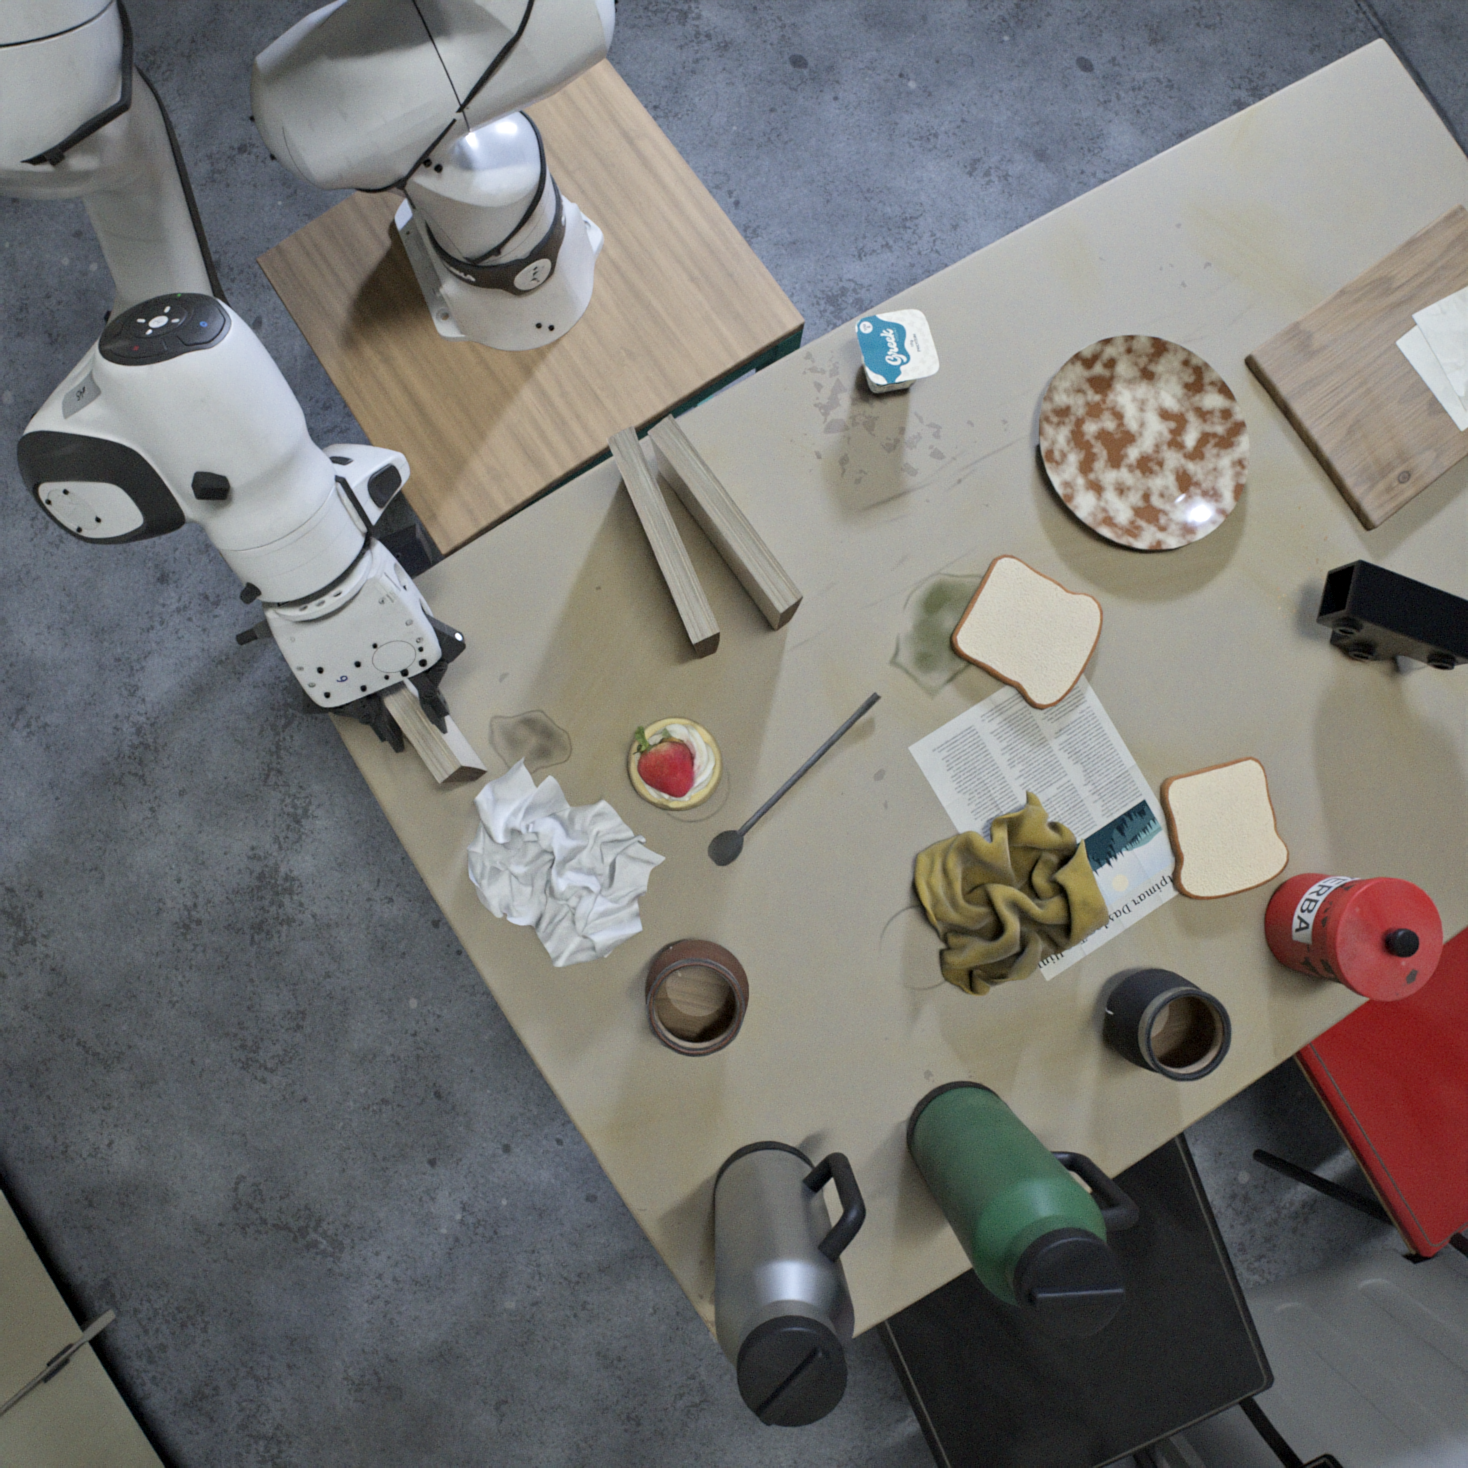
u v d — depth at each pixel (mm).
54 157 393
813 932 877
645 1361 1588
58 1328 1444
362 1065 1605
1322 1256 1594
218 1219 1595
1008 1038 874
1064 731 883
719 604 887
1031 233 900
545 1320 1591
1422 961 755
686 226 970
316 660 682
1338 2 1673
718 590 888
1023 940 856
